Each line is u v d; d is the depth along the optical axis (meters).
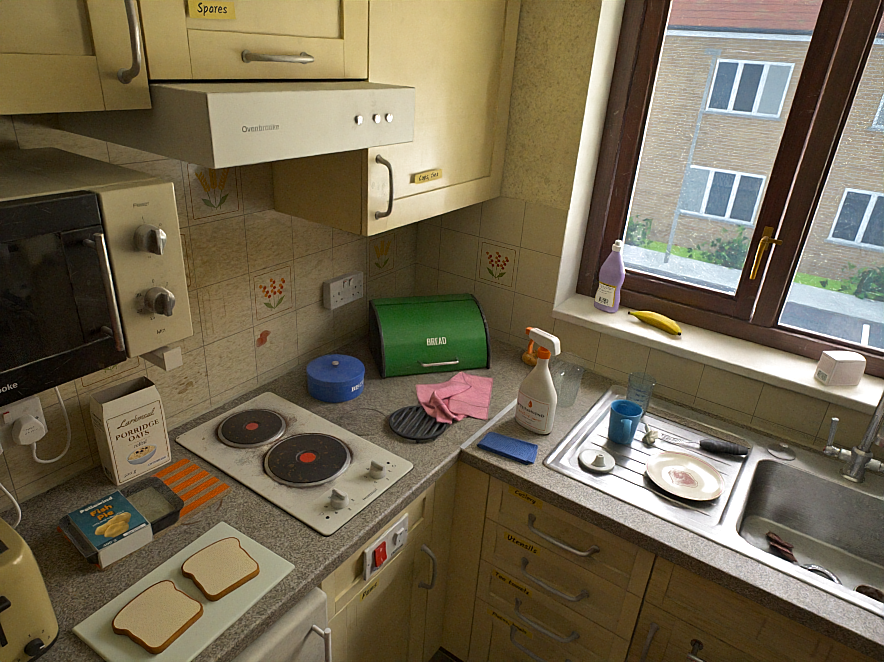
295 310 1.722
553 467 1.433
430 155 1.521
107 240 0.835
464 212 1.967
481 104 1.644
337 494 1.261
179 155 0.908
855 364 1.516
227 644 0.975
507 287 1.966
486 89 1.642
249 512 1.244
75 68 0.802
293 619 1.087
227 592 1.047
